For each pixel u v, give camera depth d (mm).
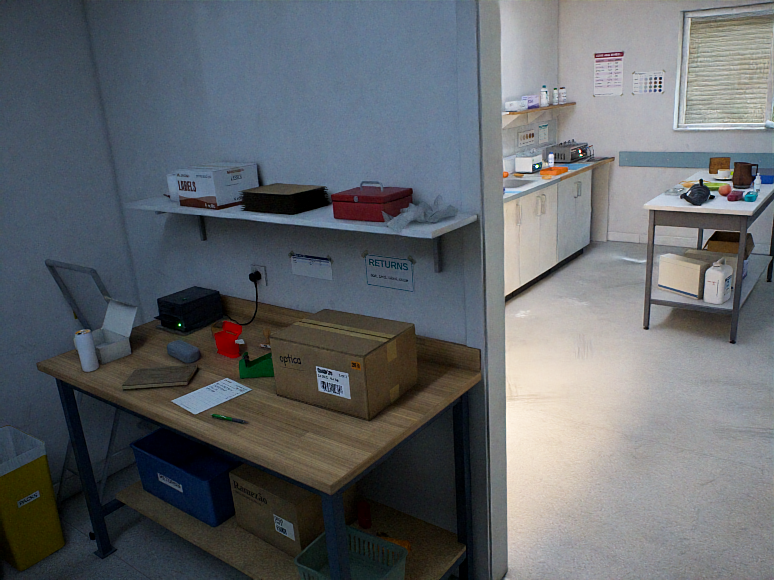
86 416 3191
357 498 2633
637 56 6419
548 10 6571
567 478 3033
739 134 6075
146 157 2946
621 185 6875
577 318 4963
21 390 2922
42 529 2708
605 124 6795
